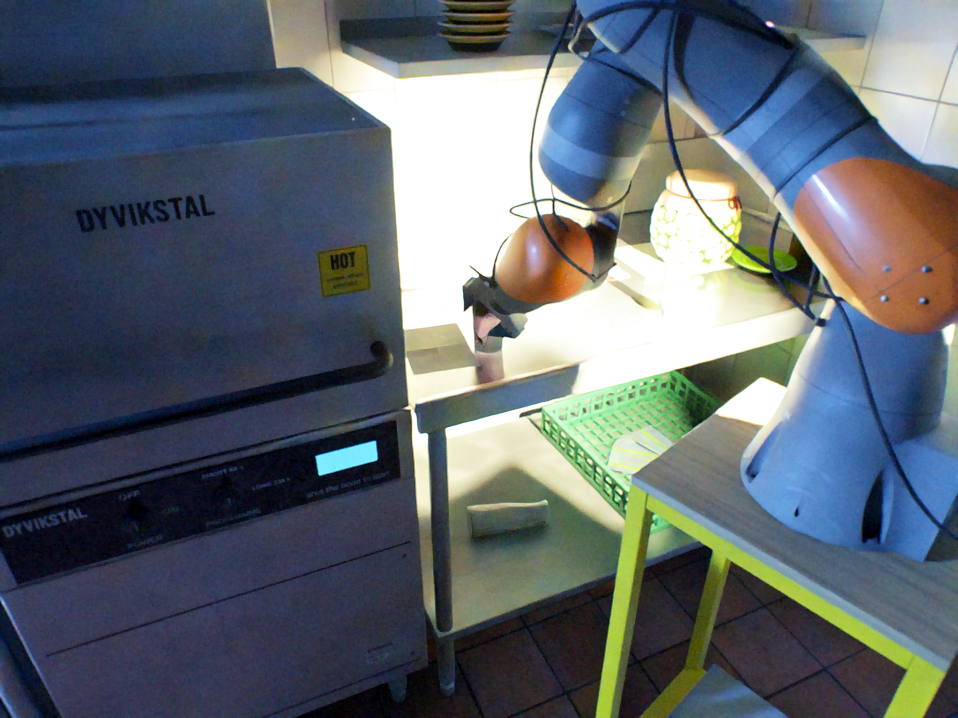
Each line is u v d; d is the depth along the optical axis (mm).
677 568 1981
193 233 896
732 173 2102
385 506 1253
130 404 968
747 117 743
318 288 1004
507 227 1880
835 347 839
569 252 972
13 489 955
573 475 1968
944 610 771
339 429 1133
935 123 1512
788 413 887
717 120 767
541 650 1749
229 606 1212
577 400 2134
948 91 1474
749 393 1147
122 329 915
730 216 1594
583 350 1340
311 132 913
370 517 1251
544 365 1292
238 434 1062
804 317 1462
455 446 2082
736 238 1640
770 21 1856
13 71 1240
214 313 957
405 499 1265
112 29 1271
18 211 802
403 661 1484
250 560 1184
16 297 844
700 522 905
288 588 1250
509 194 1835
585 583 1636
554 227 973
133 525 1021
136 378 954
